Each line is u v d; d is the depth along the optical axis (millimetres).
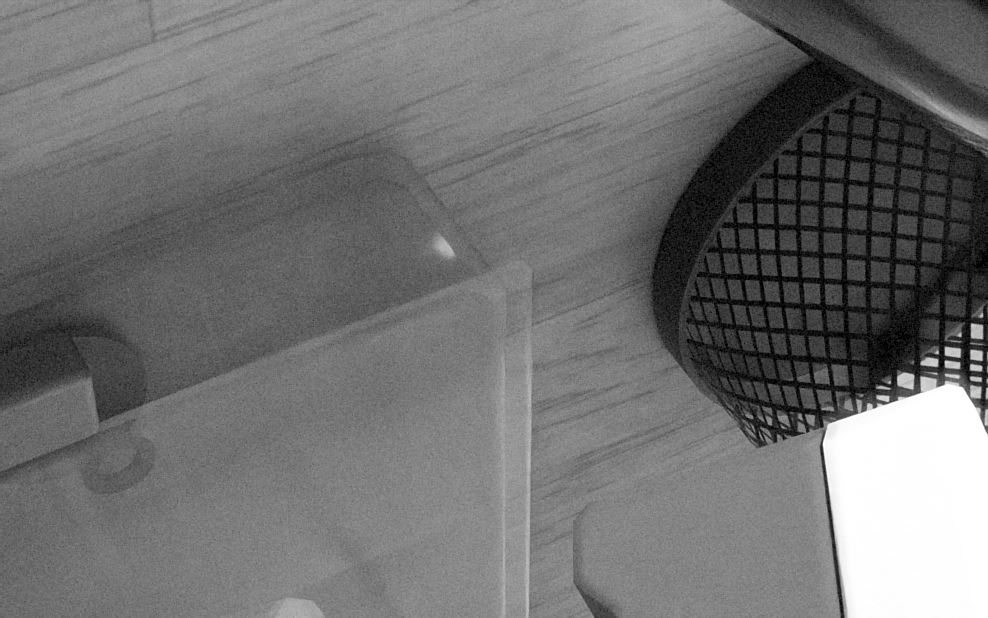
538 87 408
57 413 347
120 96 367
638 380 473
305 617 103
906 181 466
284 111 384
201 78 372
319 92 385
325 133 392
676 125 430
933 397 94
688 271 442
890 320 411
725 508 94
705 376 470
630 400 476
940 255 487
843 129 447
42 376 344
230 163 386
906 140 458
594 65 410
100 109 367
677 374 477
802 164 448
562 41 403
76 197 376
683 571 93
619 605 93
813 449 94
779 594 90
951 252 488
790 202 427
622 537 95
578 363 461
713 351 472
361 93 390
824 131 429
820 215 423
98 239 384
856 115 429
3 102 357
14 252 377
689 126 432
